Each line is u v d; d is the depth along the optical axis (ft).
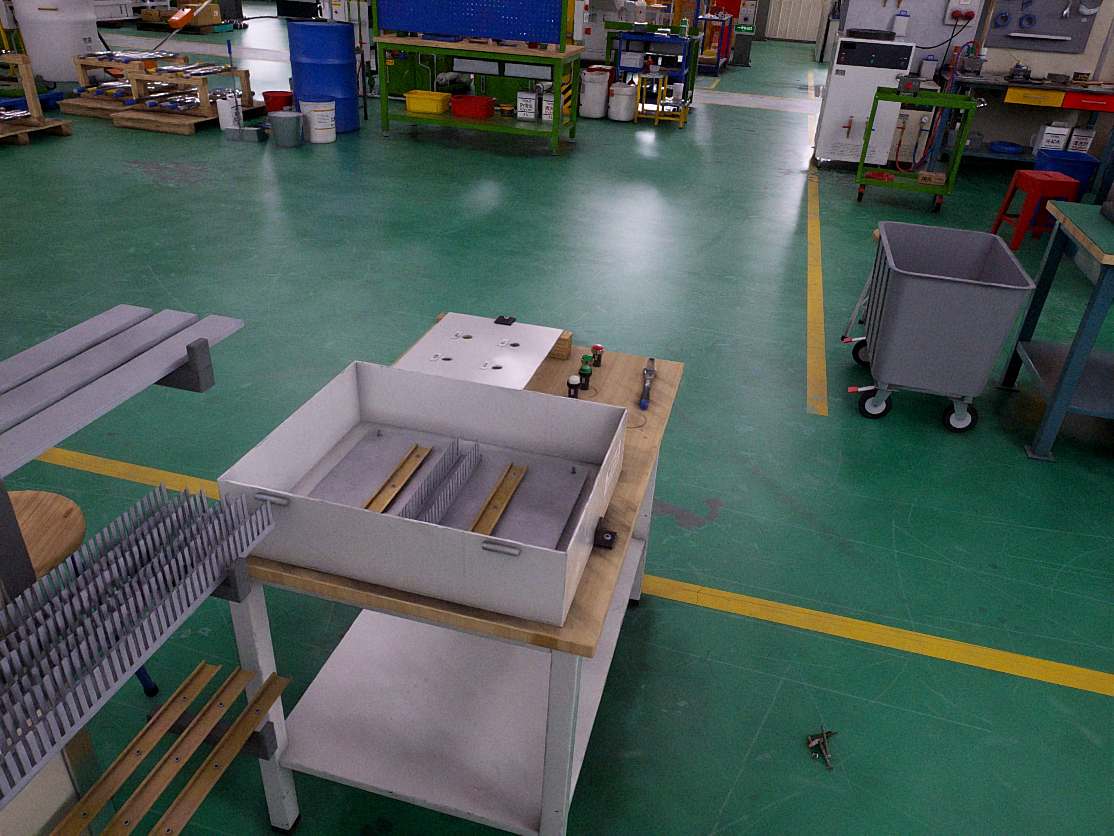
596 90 28.133
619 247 16.106
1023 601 7.531
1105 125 23.962
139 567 3.328
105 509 7.967
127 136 22.264
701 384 11.054
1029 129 24.504
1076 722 6.325
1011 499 9.010
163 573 3.290
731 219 18.339
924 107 22.848
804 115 32.110
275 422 9.573
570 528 4.325
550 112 23.623
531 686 5.410
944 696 6.481
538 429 4.872
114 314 3.178
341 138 23.573
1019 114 24.392
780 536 8.190
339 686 5.322
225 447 9.047
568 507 4.405
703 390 10.902
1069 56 23.415
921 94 19.970
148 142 21.777
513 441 4.959
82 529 4.911
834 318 13.434
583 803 5.486
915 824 5.487
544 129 23.061
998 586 7.699
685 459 9.361
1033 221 18.979
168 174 19.034
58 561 4.683
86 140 21.581
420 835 5.225
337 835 5.194
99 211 16.275
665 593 7.352
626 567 6.523
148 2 49.129
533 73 22.374
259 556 4.001
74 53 26.251
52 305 12.147
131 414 9.550
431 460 4.734
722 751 5.911
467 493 4.467
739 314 13.356
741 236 17.226
